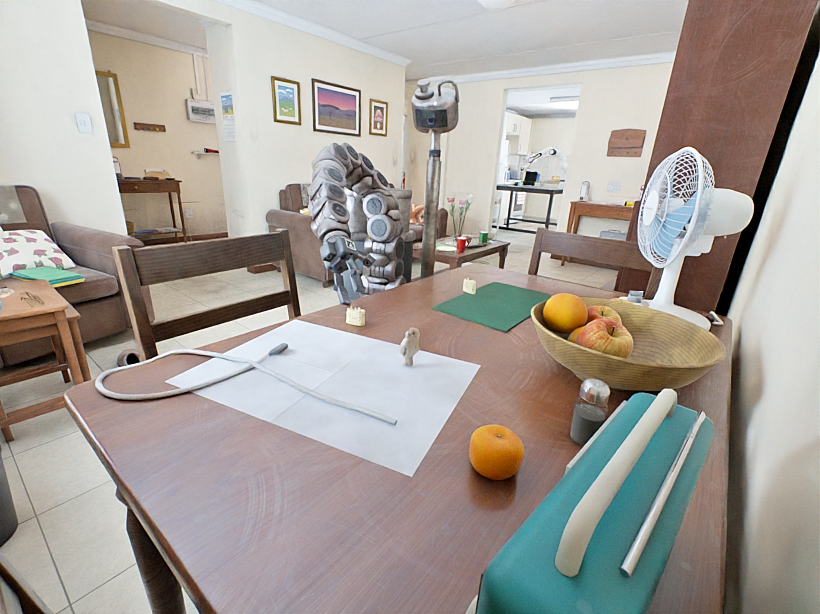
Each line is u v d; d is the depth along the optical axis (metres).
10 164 2.380
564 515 0.230
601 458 0.278
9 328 1.390
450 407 0.567
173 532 0.359
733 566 0.419
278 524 0.372
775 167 1.468
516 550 0.208
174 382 0.594
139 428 0.492
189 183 4.964
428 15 3.294
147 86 4.381
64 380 1.888
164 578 0.684
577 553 0.192
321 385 0.606
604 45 3.823
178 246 0.870
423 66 4.984
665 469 0.271
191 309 2.877
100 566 1.070
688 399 0.620
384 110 4.631
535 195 8.549
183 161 4.849
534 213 8.657
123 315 2.283
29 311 1.406
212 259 0.933
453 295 1.067
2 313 1.378
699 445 0.301
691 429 0.305
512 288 1.148
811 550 0.260
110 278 2.154
